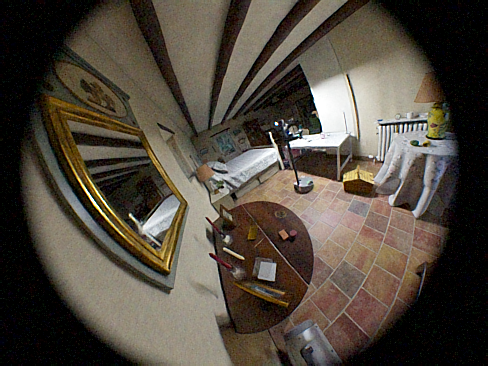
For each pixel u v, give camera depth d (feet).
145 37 1.022
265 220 2.572
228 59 3.196
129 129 1.317
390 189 2.103
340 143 3.902
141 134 1.705
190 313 0.578
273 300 0.667
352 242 2.050
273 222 2.387
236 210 3.562
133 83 2.106
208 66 3.610
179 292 0.717
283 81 8.129
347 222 2.692
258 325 0.646
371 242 1.620
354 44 1.765
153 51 1.474
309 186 5.193
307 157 8.974
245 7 1.141
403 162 1.430
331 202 3.886
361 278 1.133
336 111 4.763
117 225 0.556
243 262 1.735
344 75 3.128
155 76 2.585
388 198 2.064
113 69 1.099
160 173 1.928
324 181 5.281
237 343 0.500
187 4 0.843
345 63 2.690
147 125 2.413
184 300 0.674
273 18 1.780
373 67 1.769
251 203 3.548
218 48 2.755
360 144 4.295
